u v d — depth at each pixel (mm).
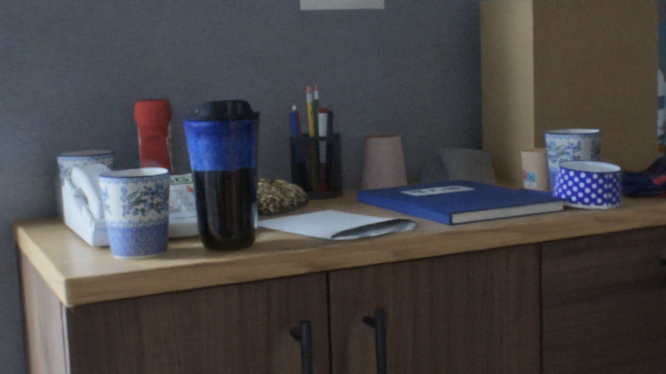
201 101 1512
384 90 1640
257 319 1117
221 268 1077
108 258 1104
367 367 1183
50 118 1421
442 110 1691
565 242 1286
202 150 1092
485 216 1253
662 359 1378
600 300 1321
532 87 1531
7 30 1384
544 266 1276
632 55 1612
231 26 1519
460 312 1230
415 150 1677
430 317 1212
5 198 1407
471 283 1232
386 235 1179
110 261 1086
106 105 1452
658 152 1768
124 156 1471
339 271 1154
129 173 1143
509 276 1255
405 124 1663
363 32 1613
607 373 1340
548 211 1296
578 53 1562
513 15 1557
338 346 1164
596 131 1436
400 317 1195
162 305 1069
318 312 1148
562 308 1296
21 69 1397
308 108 1473
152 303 1064
